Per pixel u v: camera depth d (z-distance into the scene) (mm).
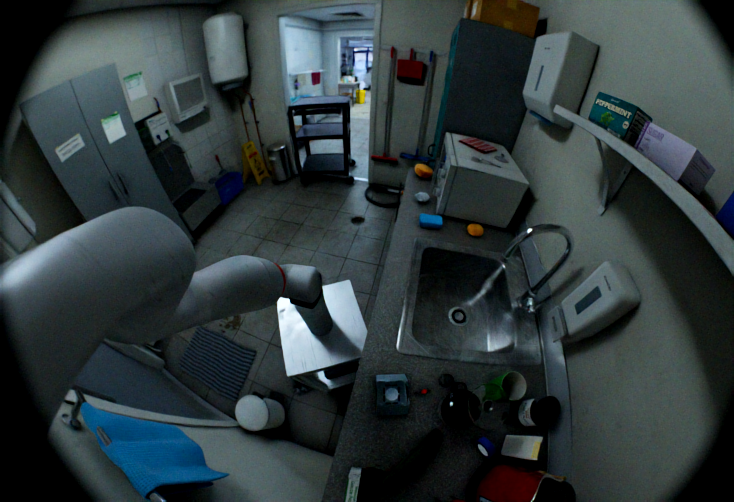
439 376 505
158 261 94
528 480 193
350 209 2398
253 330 1350
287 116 2307
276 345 1303
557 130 637
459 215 944
